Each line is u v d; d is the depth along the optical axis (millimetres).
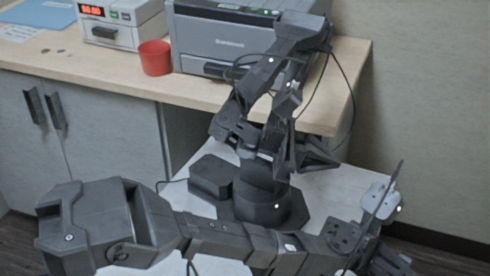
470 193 1730
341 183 1138
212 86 1312
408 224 1914
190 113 1572
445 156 1681
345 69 1380
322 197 1100
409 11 1445
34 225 2068
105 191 477
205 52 1288
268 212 987
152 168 1524
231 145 812
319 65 1402
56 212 468
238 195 991
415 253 1919
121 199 468
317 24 914
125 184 510
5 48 1515
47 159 1708
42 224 462
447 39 1451
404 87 1590
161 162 1491
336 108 1214
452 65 1491
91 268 431
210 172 1093
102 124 1491
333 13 1535
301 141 806
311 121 1169
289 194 1011
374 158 1797
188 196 1108
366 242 677
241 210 1006
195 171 1097
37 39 1567
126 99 1389
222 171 1096
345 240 657
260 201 975
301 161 790
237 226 562
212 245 512
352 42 1523
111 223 442
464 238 1851
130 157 1533
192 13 1234
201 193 1102
